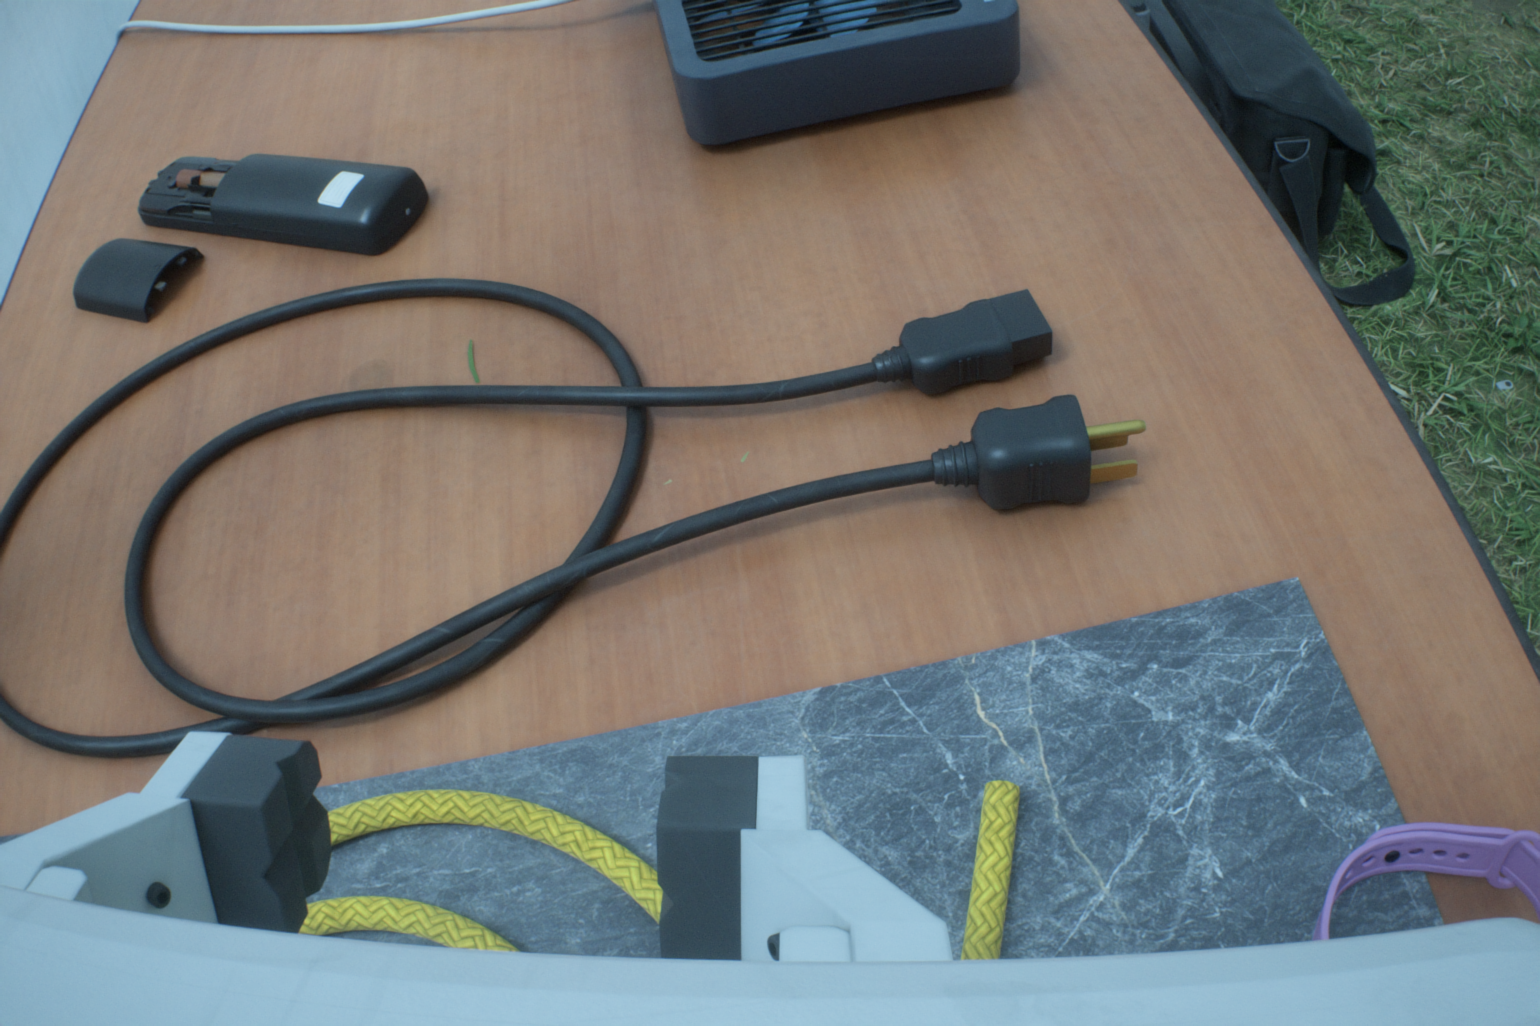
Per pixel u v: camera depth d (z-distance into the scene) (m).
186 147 0.620
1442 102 1.716
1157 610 0.383
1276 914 0.317
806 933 0.102
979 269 0.482
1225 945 0.315
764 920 0.118
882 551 0.408
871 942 0.101
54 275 0.569
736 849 0.121
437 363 0.485
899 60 0.524
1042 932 0.324
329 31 0.669
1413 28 1.835
